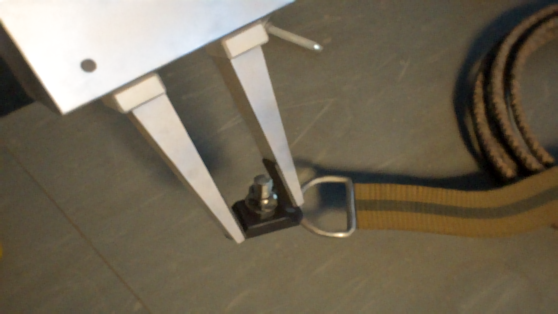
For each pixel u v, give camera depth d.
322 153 0.508
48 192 0.485
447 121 0.530
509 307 0.422
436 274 0.438
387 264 0.443
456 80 0.561
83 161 0.505
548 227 0.462
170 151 0.297
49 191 0.486
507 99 0.513
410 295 0.428
